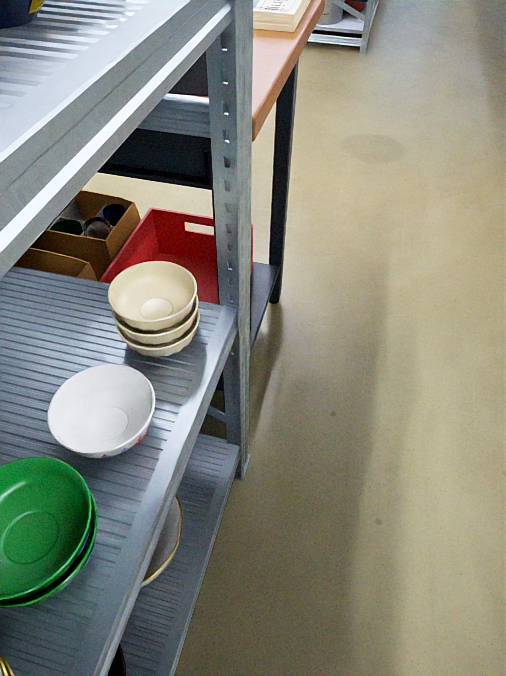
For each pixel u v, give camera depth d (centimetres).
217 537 111.9
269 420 132.5
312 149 230.4
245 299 81.3
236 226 65.8
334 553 109.9
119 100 31.1
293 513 115.8
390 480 121.5
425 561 108.9
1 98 25.3
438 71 294.5
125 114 31.6
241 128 57.4
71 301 79.4
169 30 35.1
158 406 66.3
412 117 253.6
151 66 34.4
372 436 129.6
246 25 51.7
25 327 75.6
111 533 55.2
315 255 178.9
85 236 125.1
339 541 111.6
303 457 125.4
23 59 28.9
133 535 55.0
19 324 76.0
